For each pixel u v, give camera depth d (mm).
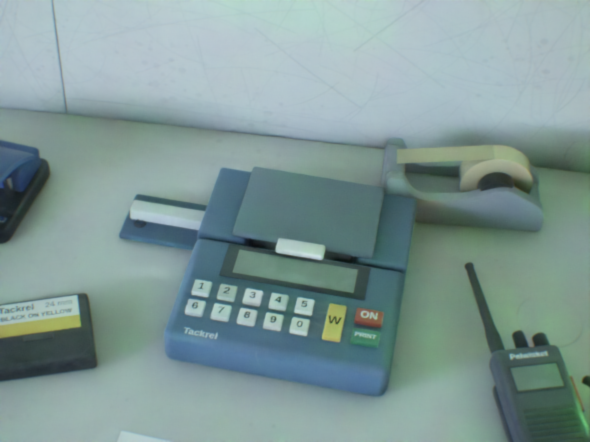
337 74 977
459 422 811
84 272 904
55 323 839
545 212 979
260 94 1006
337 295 845
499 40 925
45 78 1024
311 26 941
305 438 796
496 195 928
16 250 918
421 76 966
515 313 891
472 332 875
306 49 960
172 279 903
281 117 1024
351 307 838
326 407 817
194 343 812
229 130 1045
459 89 972
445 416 815
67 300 856
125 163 1002
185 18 951
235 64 983
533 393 792
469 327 879
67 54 998
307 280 854
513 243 949
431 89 976
